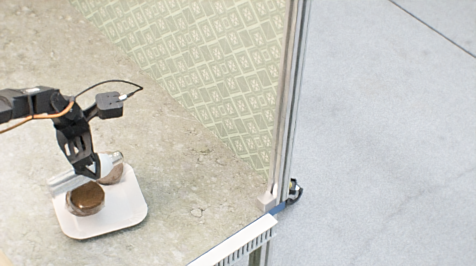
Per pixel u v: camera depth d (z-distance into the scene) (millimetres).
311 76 3295
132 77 2198
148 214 1919
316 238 2804
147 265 1832
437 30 3501
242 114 1944
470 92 3274
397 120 3163
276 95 1809
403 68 3345
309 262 2742
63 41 2275
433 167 3022
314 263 2741
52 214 1909
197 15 1908
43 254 1840
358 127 3132
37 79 2180
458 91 3274
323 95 3231
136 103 2139
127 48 2231
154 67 2164
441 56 3398
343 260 2753
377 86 3274
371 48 3412
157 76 2173
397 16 3546
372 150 3062
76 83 2176
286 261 2741
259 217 1929
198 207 1938
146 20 2091
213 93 2001
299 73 1704
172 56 2071
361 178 2976
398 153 3058
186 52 2013
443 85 3292
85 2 2300
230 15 1810
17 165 1995
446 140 3108
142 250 1857
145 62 2189
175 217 1917
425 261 2763
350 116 3166
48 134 2061
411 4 3600
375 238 2814
